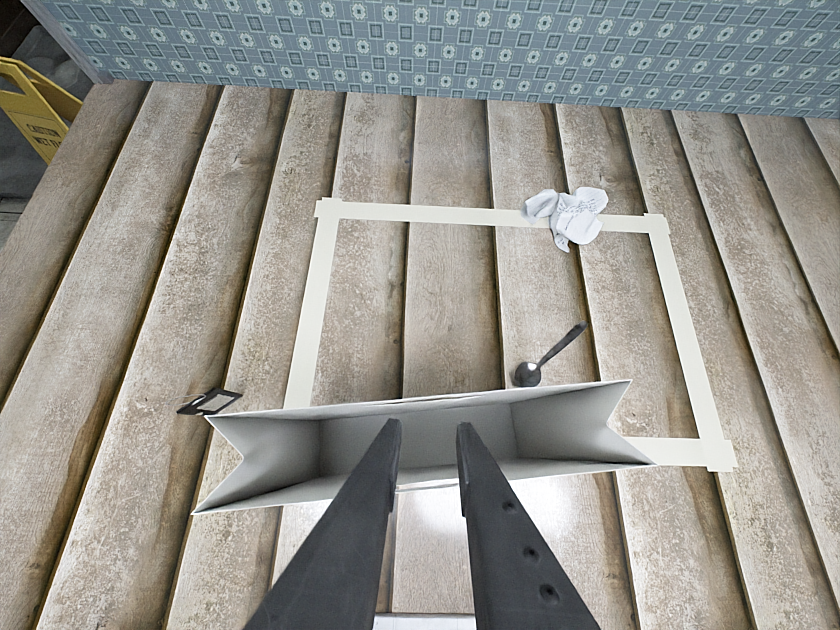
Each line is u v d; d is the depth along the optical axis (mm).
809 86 709
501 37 638
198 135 685
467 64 686
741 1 576
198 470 467
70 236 591
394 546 444
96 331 532
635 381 536
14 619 402
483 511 80
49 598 411
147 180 640
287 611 57
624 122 746
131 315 543
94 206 615
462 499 94
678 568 447
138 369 513
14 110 1149
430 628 406
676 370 545
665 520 467
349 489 85
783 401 534
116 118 693
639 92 731
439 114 733
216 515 449
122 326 536
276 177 654
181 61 695
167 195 629
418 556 441
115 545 432
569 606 60
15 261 569
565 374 536
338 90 745
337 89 743
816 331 580
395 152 689
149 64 703
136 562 427
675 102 750
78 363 513
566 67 686
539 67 687
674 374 543
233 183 645
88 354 518
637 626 423
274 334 541
